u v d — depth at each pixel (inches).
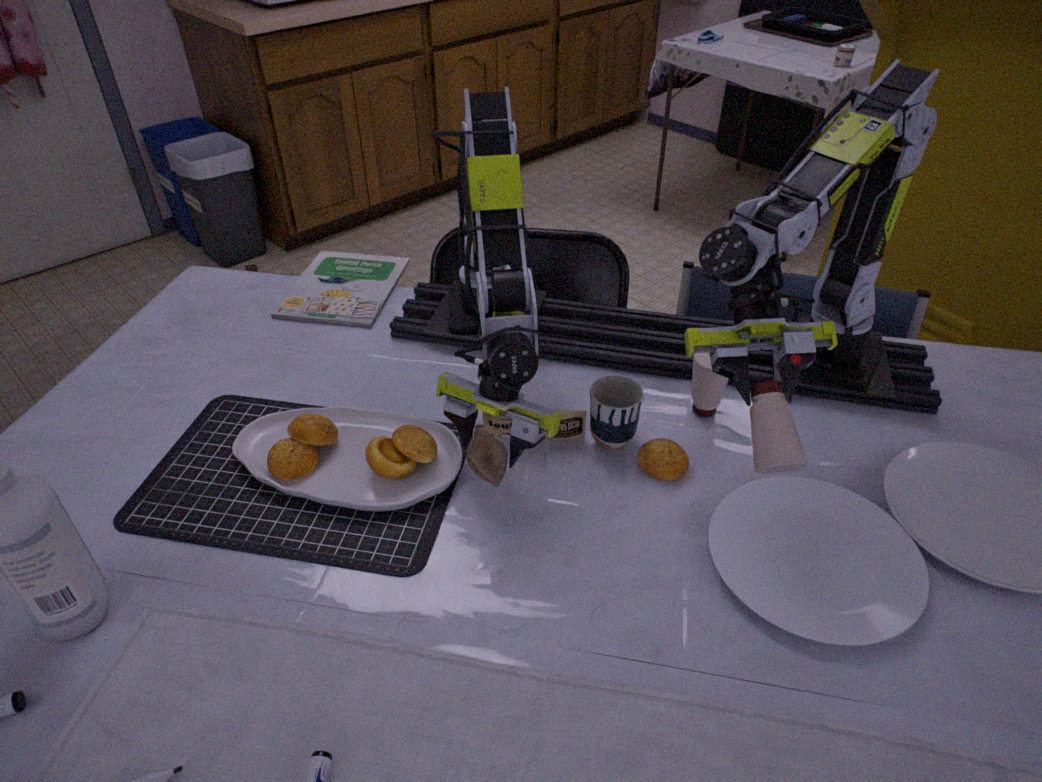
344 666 34.05
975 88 68.37
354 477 42.92
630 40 156.08
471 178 38.43
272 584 37.64
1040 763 30.80
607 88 157.29
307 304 57.42
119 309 111.48
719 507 40.53
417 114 126.99
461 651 34.67
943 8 68.02
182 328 55.71
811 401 48.83
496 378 36.75
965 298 76.51
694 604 36.65
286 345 53.97
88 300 113.46
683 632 35.44
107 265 121.83
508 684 33.33
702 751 31.03
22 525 30.80
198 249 126.10
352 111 118.18
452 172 138.06
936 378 50.71
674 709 32.42
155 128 120.99
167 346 53.90
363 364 52.14
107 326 107.94
